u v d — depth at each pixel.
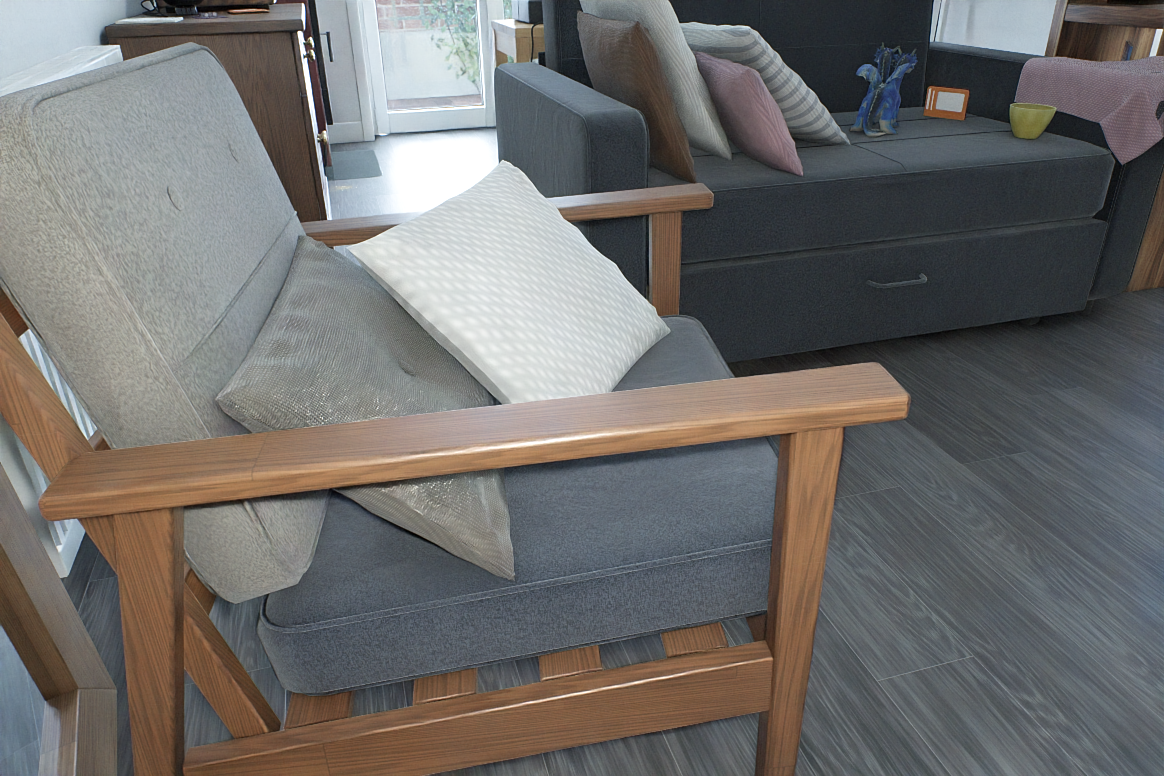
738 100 1.714
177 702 0.727
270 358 0.706
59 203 0.595
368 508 0.741
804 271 1.844
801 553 0.719
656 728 0.801
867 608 1.254
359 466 0.610
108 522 0.666
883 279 1.913
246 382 0.667
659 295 1.247
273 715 0.803
